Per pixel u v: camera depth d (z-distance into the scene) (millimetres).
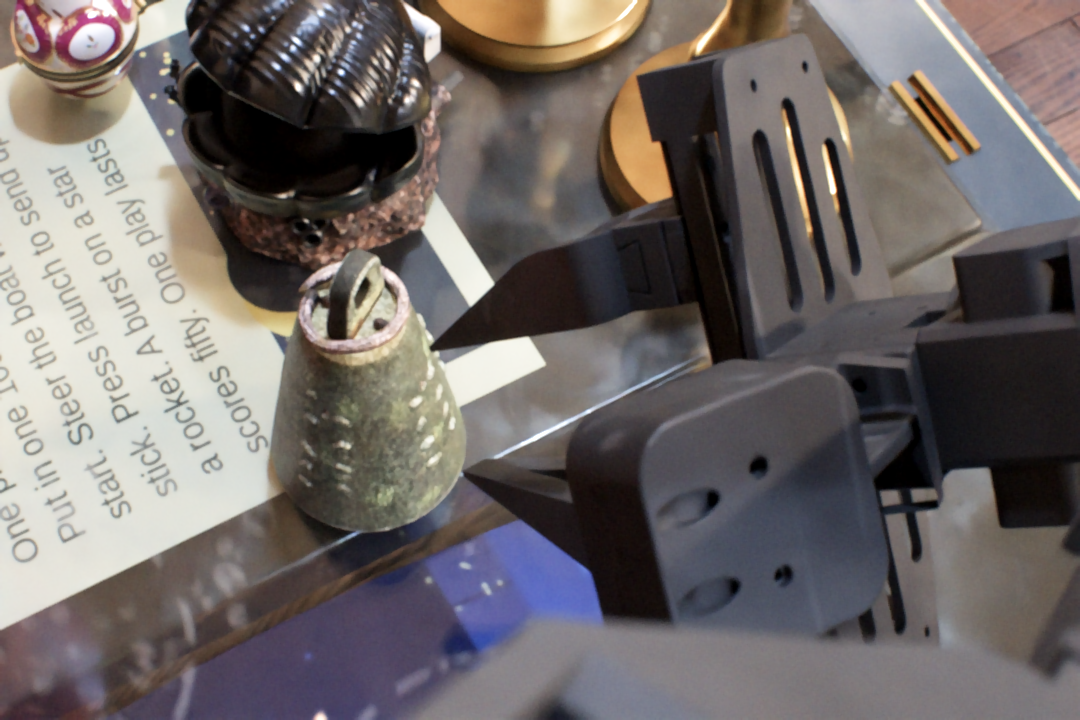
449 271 620
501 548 618
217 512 576
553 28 645
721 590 311
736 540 310
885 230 633
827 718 114
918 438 353
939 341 350
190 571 567
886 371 353
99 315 608
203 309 610
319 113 542
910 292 622
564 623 112
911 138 651
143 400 594
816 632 319
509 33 644
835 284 402
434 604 606
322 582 590
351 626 601
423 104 561
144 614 560
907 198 639
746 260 372
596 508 315
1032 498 351
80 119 645
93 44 608
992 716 121
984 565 576
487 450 590
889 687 120
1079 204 742
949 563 576
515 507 457
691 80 383
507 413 596
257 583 567
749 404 310
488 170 640
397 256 622
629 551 310
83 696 566
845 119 654
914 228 634
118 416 591
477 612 605
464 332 450
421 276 618
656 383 603
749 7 553
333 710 586
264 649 597
